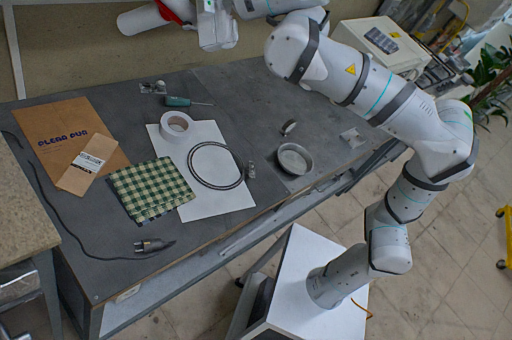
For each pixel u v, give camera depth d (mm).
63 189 931
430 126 686
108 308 1405
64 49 1019
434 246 2740
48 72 1044
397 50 1672
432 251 2699
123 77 1249
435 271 2588
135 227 959
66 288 1387
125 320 1405
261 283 1714
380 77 671
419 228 2791
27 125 998
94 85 1194
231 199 1133
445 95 2263
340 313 1278
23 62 971
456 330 2349
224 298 1856
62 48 1012
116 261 889
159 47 1245
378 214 1037
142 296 1482
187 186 1080
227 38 786
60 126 1038
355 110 712
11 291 621
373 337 2072
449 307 2442
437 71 2410
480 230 3100
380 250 988
